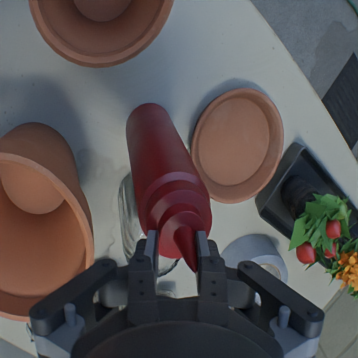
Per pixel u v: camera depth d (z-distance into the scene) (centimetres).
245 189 41.4
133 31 25.1
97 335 11.4
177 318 12.8
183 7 32.6
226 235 45.7
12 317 26.6
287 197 42.4
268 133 40.1
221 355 7.2
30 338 45.1
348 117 141.2
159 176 22.4
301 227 36.5
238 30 34.9
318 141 43.4
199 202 22.0
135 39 24.6
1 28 28.5
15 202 35.4
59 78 32.3
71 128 34.7
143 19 25.1
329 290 58.2
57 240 33.3
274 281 15.2
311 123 42.0
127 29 26.3
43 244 33.5
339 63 129.2
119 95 34.7
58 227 34.5
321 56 125.9
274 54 37.0
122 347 7.6
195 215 21.1
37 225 35.4
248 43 35.8
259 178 41.3
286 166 40.8
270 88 38.6
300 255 37.7
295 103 40.2
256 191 41.0
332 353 117.1
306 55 124.2
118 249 42.3
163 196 21.2
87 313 14.3
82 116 34.6
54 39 21.7
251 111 38.3
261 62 37.0
